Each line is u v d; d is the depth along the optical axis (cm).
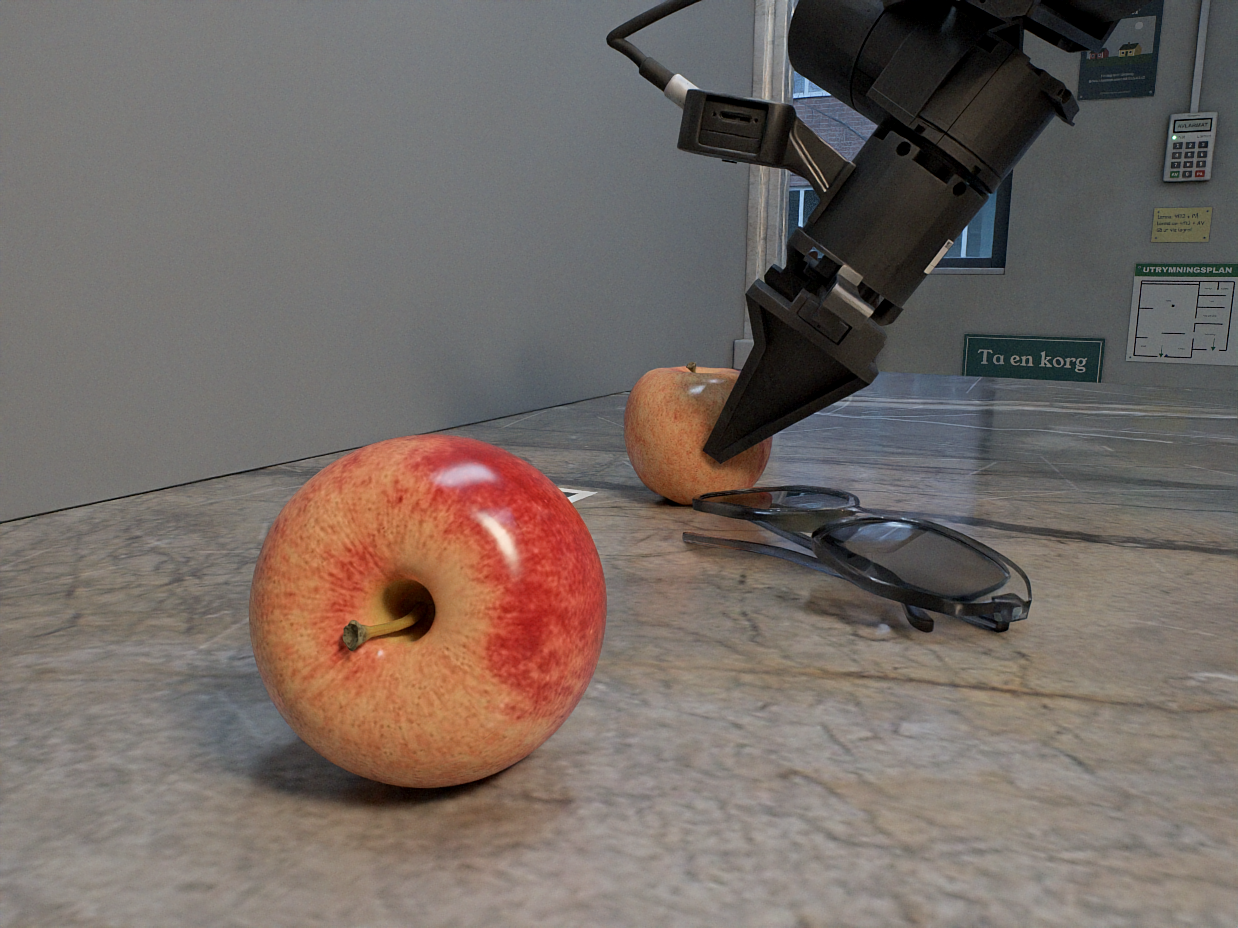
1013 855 18.0
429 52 63.3
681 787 20.3
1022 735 22.9
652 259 96.4
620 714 23.7
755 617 30.8
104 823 18.7
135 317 46.0
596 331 87.3
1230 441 67.7
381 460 18.4
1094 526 43.1
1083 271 301.5
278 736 22.4
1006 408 84.5
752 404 42.0
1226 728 23.4
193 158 48.0
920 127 39.8
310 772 20.8
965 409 83.5
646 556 37.5
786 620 30.5
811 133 42.5
